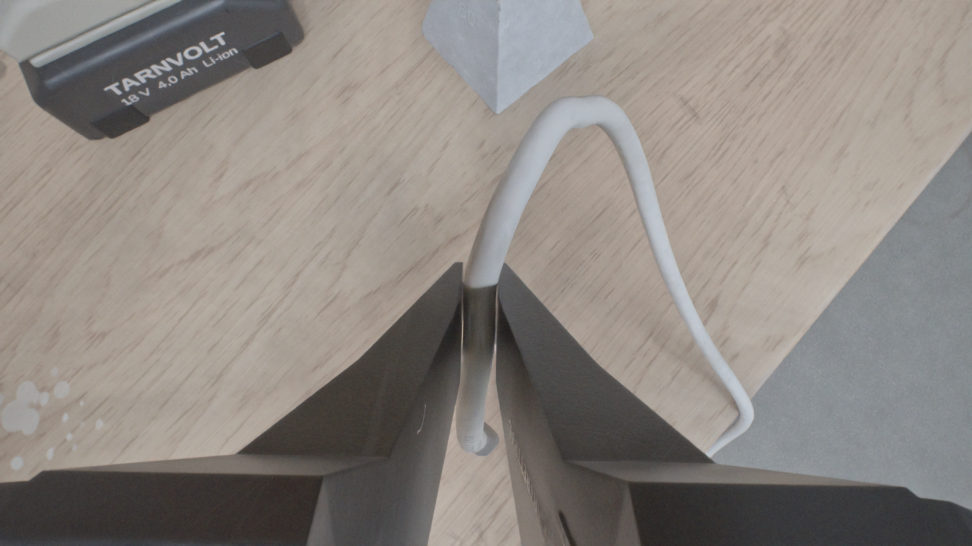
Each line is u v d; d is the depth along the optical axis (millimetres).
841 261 334
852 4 364
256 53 354
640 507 50
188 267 345
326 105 362
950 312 1213
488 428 193
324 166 355
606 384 87
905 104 351
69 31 299
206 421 328
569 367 91
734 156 348
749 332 328
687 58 361
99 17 300
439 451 106
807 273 333
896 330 1210
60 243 351
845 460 1165
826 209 340
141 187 356
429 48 368
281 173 355
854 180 343
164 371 334
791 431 1178
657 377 325
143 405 331
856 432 1174
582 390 85
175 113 365
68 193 357
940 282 1225
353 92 363
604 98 140
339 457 71
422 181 351
